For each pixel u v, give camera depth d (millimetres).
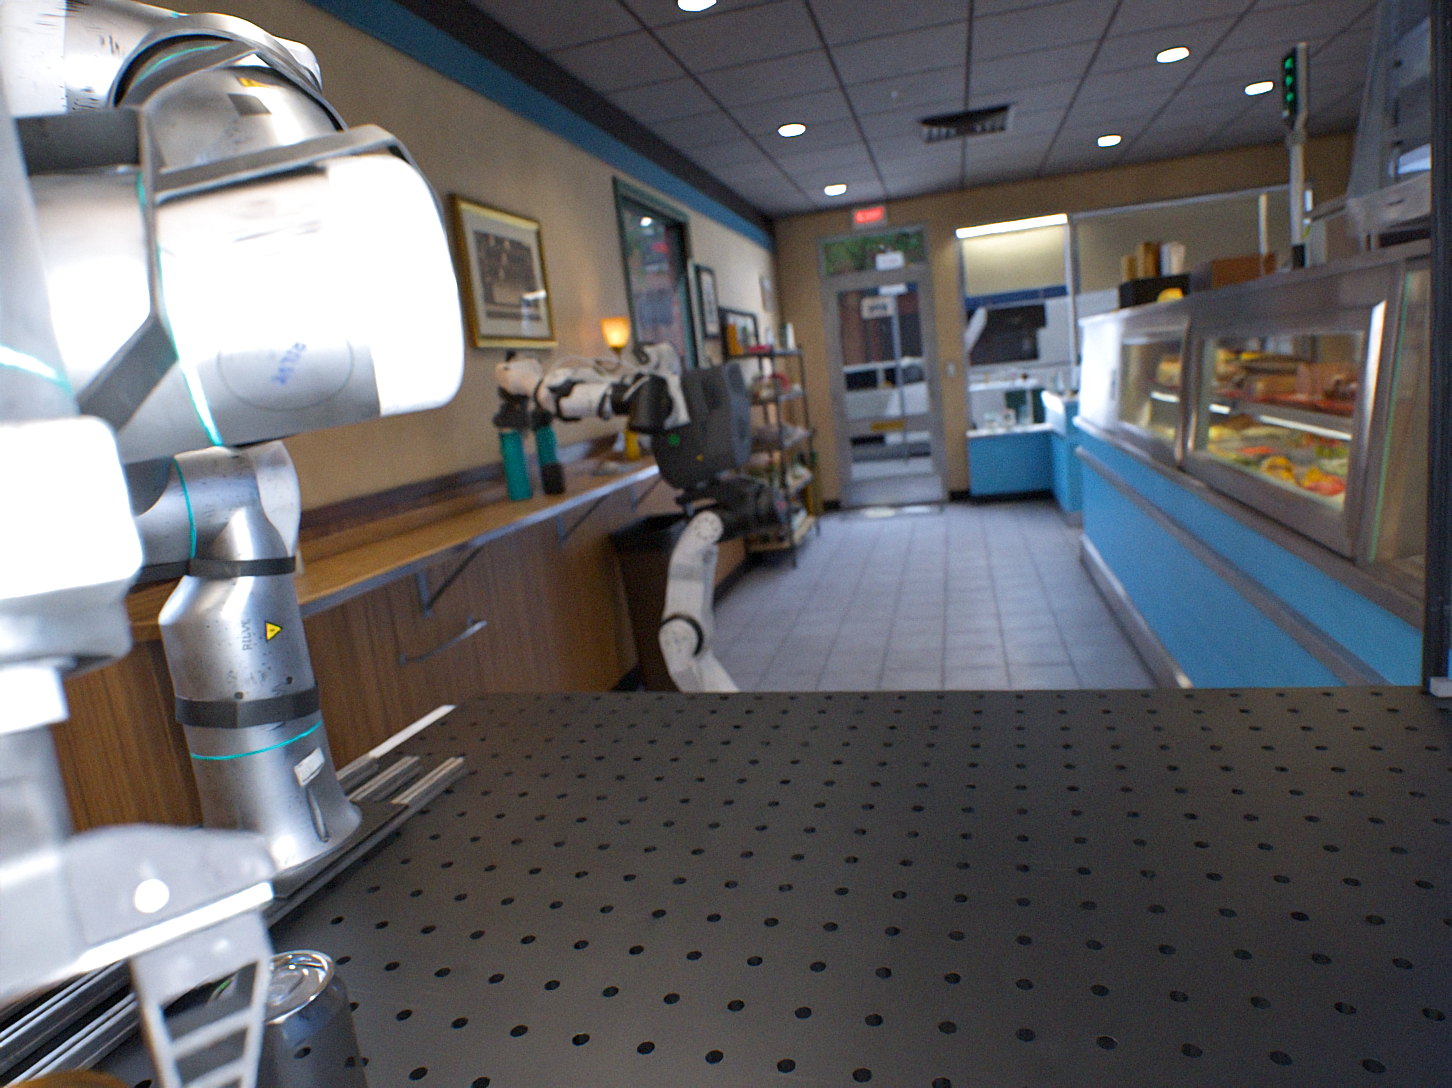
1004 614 4605
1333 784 845
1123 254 7494
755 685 3993
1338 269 1722
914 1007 623
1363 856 728
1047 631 4253
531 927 773
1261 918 669
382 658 2361
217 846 230
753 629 4876
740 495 2542
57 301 272
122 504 192
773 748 1086
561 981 696
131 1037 681
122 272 279
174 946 222
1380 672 1608
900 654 4177
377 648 2344
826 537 7250
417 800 1030
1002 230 7643
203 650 830
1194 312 2889
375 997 701
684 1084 577
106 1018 676
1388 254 1518
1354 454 1664
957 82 4576
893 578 5638
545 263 3428
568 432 3591
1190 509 2911
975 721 1094
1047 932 685
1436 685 999
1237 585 2340
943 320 7959
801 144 5495
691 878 821
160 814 1680
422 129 2708
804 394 7083
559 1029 642
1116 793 881
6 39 509
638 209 4752
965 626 4483
